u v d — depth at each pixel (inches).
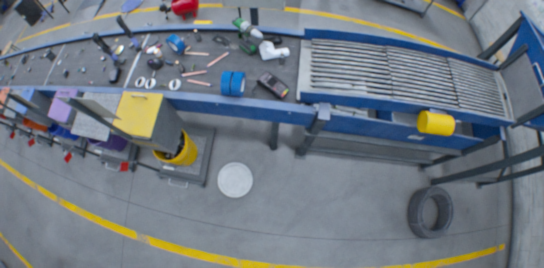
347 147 79.24
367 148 79.02
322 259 66.74
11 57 61.02
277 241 69.14
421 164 75.28
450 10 111.12
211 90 48.84
